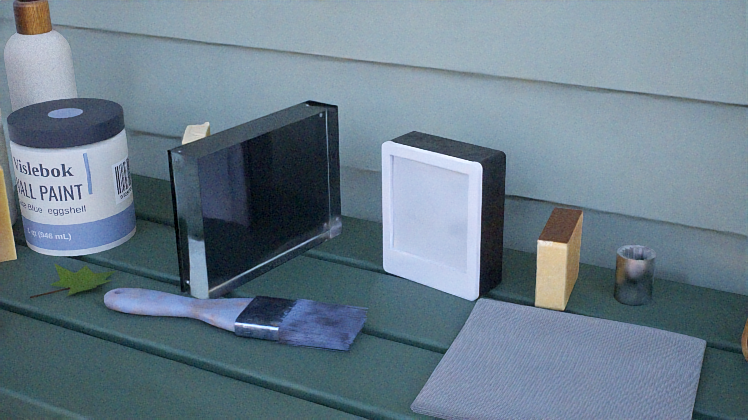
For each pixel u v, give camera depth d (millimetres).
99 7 1127
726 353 758
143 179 1129
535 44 893
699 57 828
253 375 744
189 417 690
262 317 788
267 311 797
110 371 747
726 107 838
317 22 996
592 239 937
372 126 1008
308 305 808
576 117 903
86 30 1159
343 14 979
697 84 835
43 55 1003
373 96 998
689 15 824
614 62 864
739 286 882
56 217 925
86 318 825
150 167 1180
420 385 723
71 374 744
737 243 873
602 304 834
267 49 1045
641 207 896
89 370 749
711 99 833
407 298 849
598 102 890
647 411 678
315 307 805
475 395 697
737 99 823
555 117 913
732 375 729
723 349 776
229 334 797
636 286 824
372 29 968
